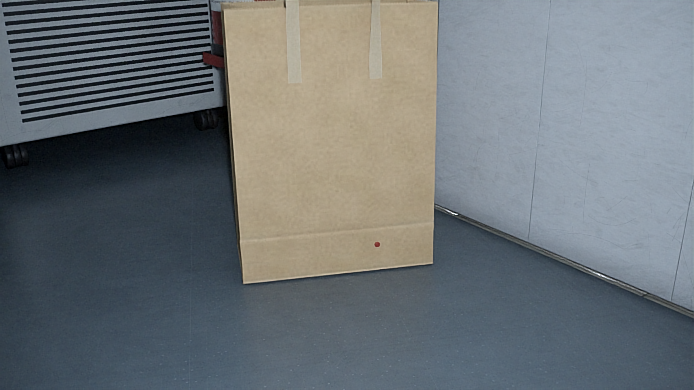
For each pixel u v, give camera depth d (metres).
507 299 0.867
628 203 0.855
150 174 1.317
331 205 0.897
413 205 0.921
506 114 0.978
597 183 0.884
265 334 0.799
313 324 0.818
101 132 1.590
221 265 0.962
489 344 0.775
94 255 0.994
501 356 0.753
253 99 0.833
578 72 0.869
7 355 0.762
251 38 0.811
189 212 1.140
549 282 0.907
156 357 0.757
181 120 1.679
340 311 0.845
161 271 0.947
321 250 0.914
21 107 1.272
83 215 1.133
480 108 1.015
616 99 0.835
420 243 0.941
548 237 0.969
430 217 0.932
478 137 1.032
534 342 0.777
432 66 0.867
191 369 0.737
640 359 0.744
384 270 0.944
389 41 0.849
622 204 0.862
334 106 0.856
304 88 0.842
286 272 0.913
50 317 0.836
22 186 1.263
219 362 0.748
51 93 1.298
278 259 0.905
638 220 0.849
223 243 1.028
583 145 0.888
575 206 0.920
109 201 1.190
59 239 1.046
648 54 0.789
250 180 0.864
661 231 0.827
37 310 0.852
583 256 0.928
